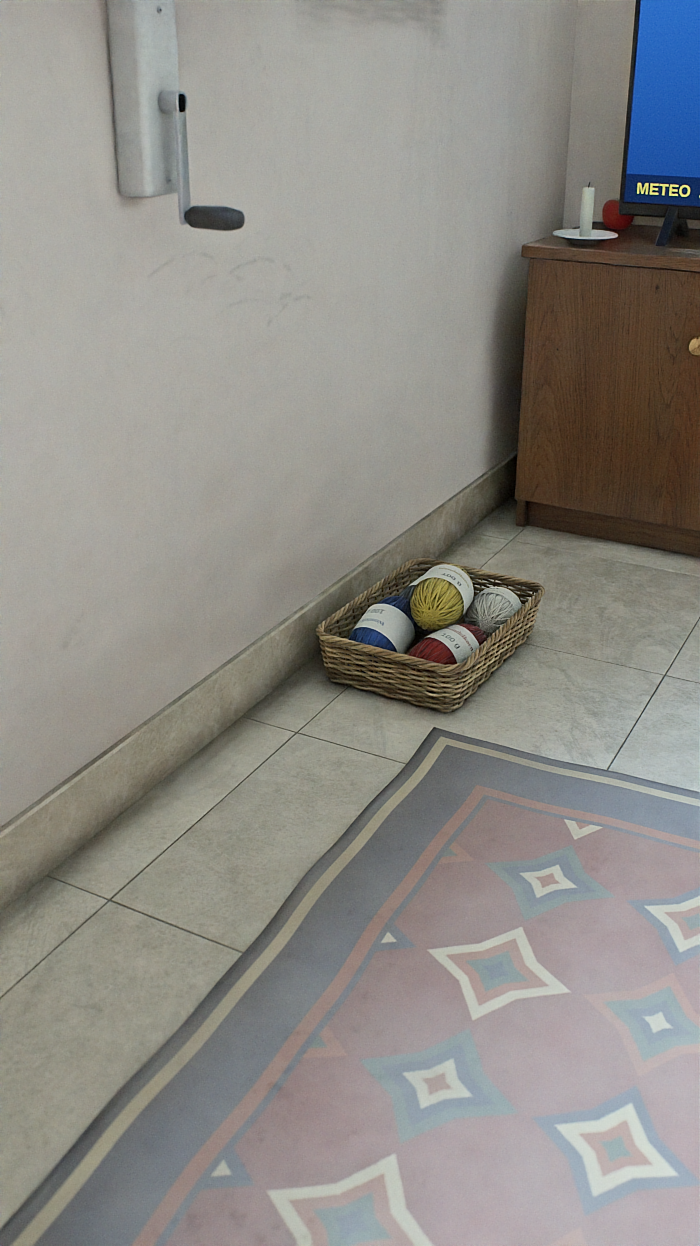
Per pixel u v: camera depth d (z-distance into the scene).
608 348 2.027
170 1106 0.982
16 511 1.139
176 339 1.312
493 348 2.191
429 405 1.980
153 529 1.349
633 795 1.411
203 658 1.504
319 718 1.598
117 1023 1.083
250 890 1.262
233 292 1.392
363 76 1.556
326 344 1.620
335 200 1.560
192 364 1.349
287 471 1.597
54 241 1.107
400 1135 0.958
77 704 1.289
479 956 1.158
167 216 1.251
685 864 1.293
